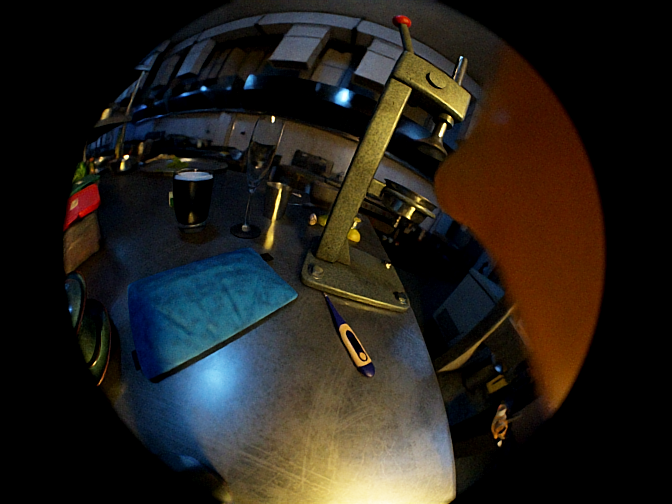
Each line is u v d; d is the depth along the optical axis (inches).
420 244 121.59
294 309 7.76
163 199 9.92
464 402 29.97
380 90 49.87
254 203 17.15
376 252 18.44
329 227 10.28
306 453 2.39
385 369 6.39
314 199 23.98
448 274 124.16
